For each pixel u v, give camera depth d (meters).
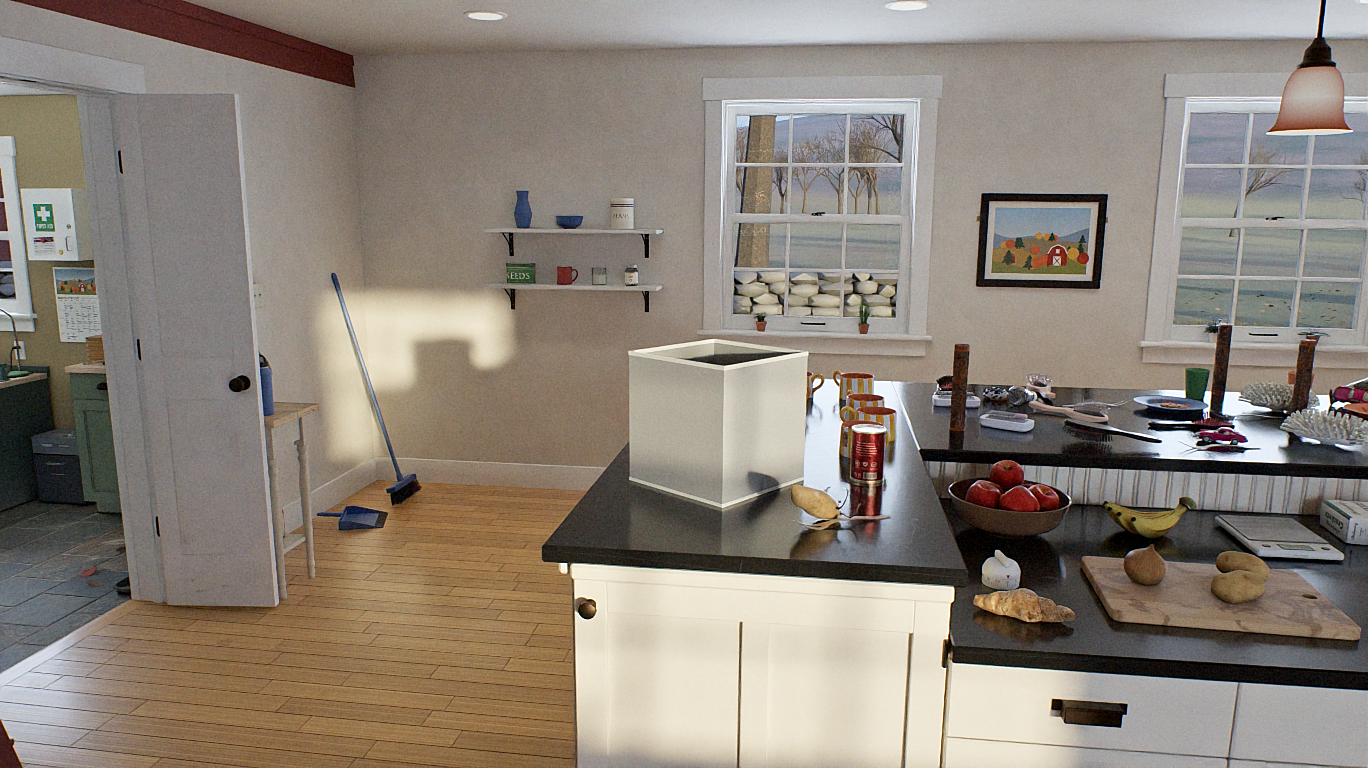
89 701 3.011
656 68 4.850
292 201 4.553
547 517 4.857
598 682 1.635
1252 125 4.569
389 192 5.183
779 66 4.759
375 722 2.911
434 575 4.082
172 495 3.635
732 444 1.789
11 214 5.534
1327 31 4.167
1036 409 2.691
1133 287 4.704
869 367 4.973
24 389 5.527
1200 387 2.835
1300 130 2.288
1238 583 1.610
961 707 1.546
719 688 1.616
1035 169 4.670
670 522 1.707
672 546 1.586
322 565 4.184
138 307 3.498
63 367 5.693
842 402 2.773
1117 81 4.540
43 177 5.478
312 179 4.726
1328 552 1.868
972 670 1.532
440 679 3.183
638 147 4.938
